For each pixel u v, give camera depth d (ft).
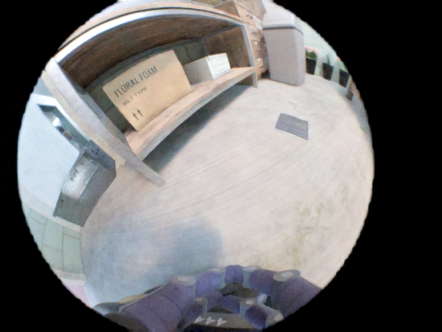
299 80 1.580
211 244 0.813
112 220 1.441
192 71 1.787
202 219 1.001
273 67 1.966
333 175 0.532
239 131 1.535
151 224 1.160
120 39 0.497
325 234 0.328
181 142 1.924
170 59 1.029
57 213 1.012
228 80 1.429
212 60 1.471
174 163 1.658
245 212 0.879
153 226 1.133
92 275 0.683
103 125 0.668
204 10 0.424
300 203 0.658
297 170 0.840
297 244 0.465
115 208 1.596
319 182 0.625
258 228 0.738
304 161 0.839
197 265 0.714
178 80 1.300
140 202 1.449
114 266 0.843
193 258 0.772
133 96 1.041
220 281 0.179
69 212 1.351
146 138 1.033
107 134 0.727
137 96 1.075
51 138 2.081
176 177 1.471
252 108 1.783
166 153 1.905
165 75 1.140
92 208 1.931
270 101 1.731
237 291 0.304
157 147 2.172
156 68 1.006
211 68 1.552
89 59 0.427
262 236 0.679
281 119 1.337
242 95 2.279
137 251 0.962
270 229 0.682
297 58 1.030
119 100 0.947
